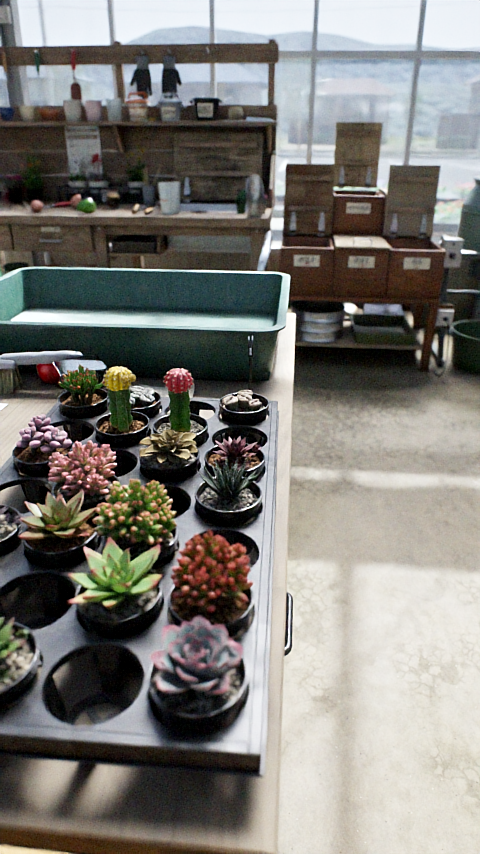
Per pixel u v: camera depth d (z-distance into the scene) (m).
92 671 0.517
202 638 0.432
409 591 1.678
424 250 2.950
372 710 1.329
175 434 0.733
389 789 1.166
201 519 0.635
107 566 0.507
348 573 1.745
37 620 0.568
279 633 0.558
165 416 0.824
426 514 2.017
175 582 0.477
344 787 1.170
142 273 1.502
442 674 1.418
